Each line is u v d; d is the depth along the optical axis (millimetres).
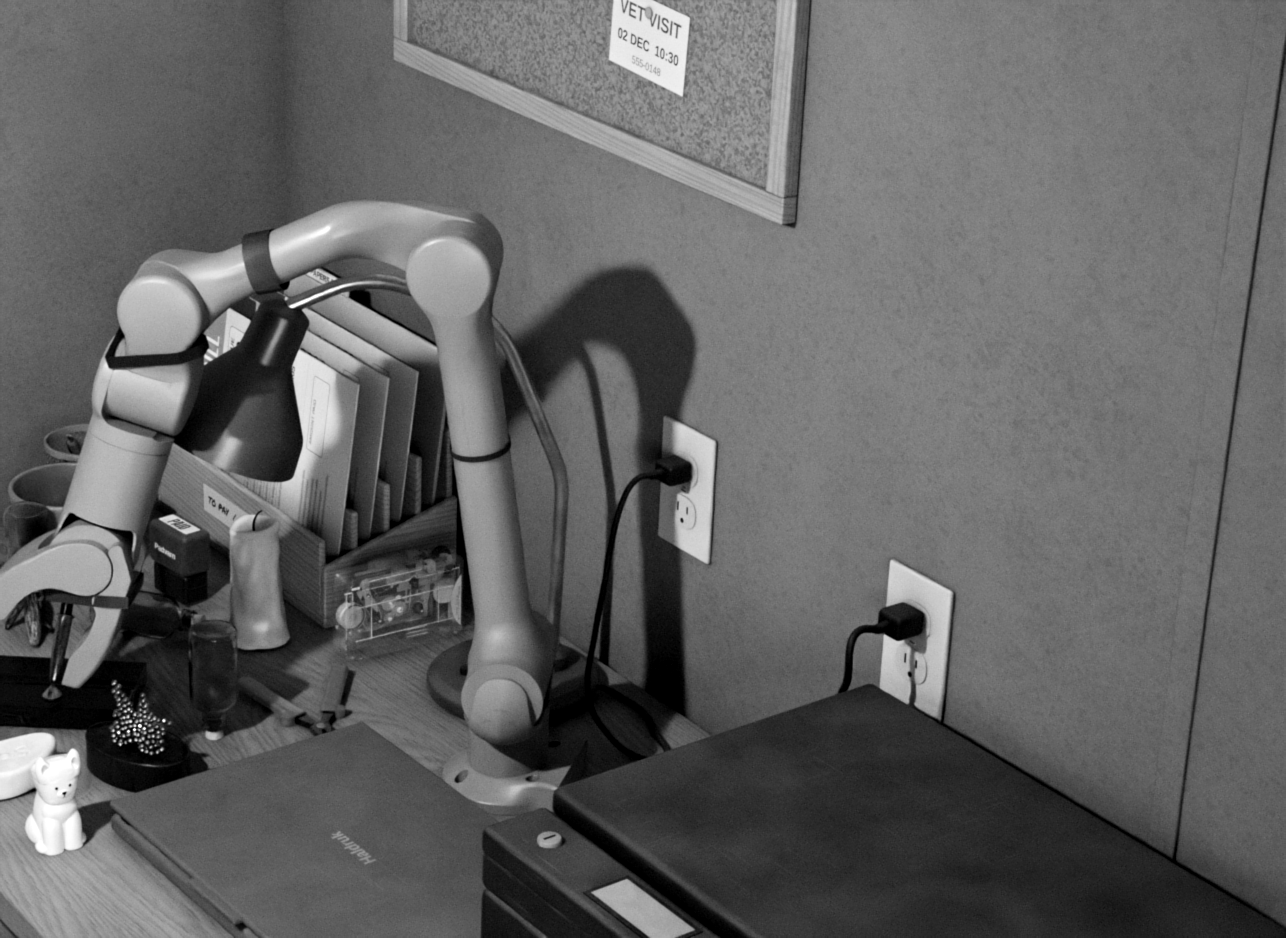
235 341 2604
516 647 2158
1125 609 1914
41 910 2041
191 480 2641
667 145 2215
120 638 2452
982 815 1903
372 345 2534
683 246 2241
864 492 2118
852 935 1755
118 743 2213
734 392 2226
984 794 1930
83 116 2594
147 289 2059
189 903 2056
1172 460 1848
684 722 2349
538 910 1844
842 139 2053
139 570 2194
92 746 2215
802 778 1939
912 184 2001
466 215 2068
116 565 2119
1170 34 1773
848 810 1901
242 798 2145
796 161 2095
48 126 2575
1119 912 1795
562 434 2444
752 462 2226
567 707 2339
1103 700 1951
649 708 2370
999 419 1977
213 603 2524
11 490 2507
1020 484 1974
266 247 2059
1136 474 1878
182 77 2643
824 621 2192
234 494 2574
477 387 2084
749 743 1983
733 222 2181
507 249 2454
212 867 2050
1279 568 1792
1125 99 1816
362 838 2096
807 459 2167
